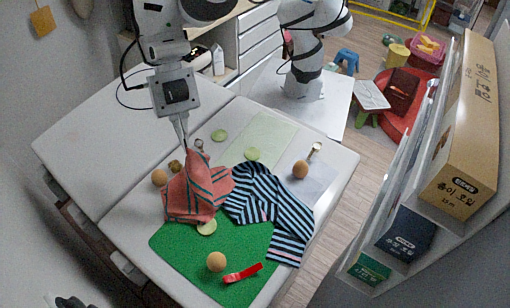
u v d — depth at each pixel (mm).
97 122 872
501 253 132
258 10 1769
